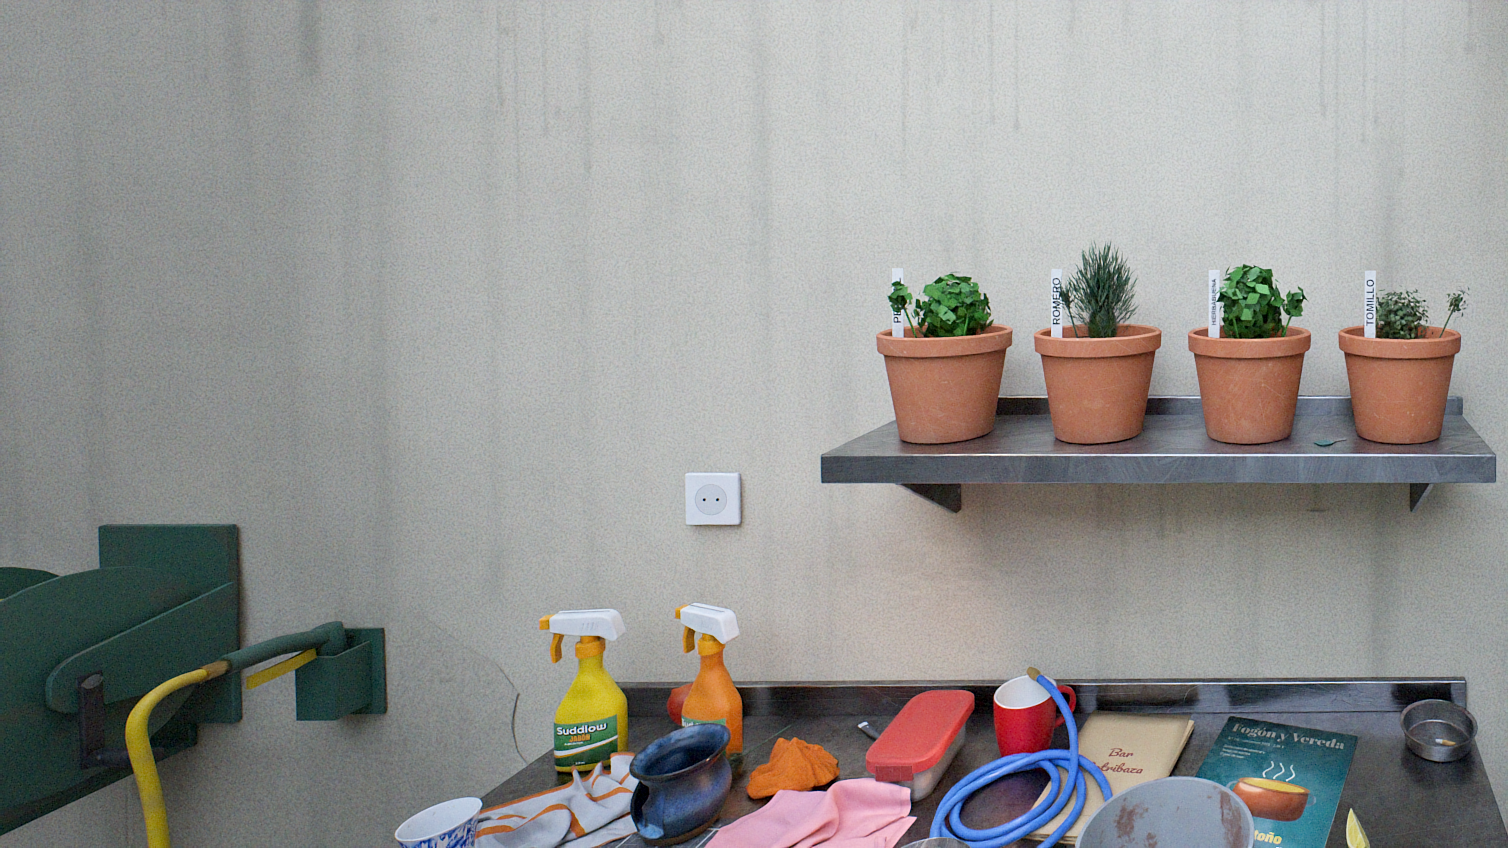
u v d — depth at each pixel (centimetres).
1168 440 113.6
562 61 127.5
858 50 128.5
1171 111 129.9
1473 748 121.6
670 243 128.6
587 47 127.5
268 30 126.3
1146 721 125.7
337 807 129.2
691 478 128.2
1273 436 112.6
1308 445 111.5
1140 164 130.0
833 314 129.5
